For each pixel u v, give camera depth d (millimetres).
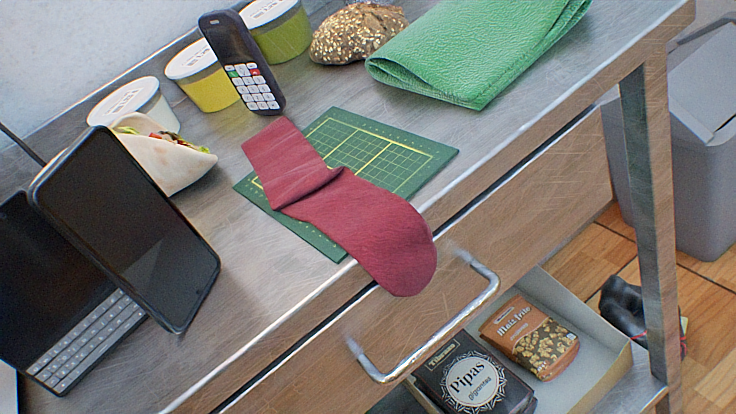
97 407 385
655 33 454
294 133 546
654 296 728
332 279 385
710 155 995
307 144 519
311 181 449
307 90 615
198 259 420
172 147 502
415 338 455
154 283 383
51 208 321
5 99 658
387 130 487
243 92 592
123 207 364
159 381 379
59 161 328
